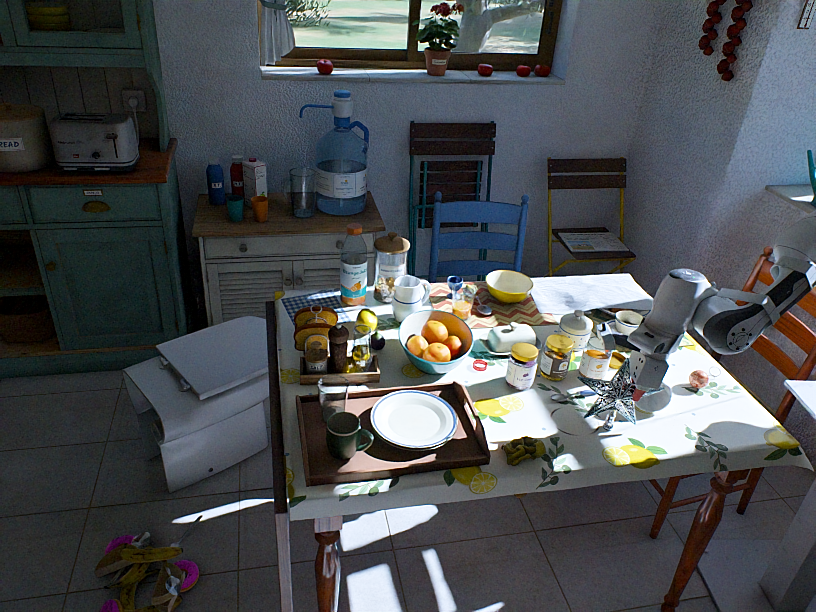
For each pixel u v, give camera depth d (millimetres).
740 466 1570
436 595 2026
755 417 1656
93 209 2490
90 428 2567
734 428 1614
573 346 1856
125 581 1933
